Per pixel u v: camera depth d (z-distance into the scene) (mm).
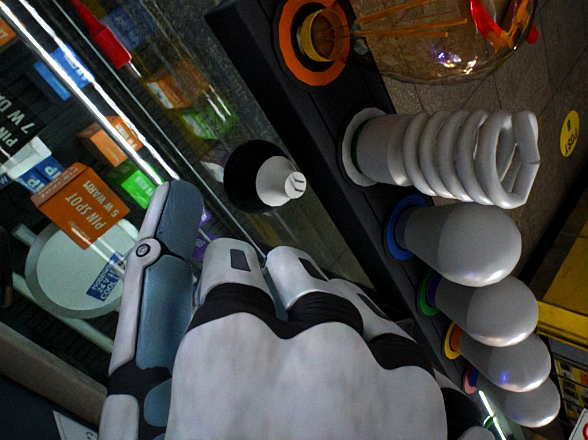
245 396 76
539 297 2728
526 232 2870
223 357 78
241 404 75
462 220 263
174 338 99
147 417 82
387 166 243
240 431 72
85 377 223
